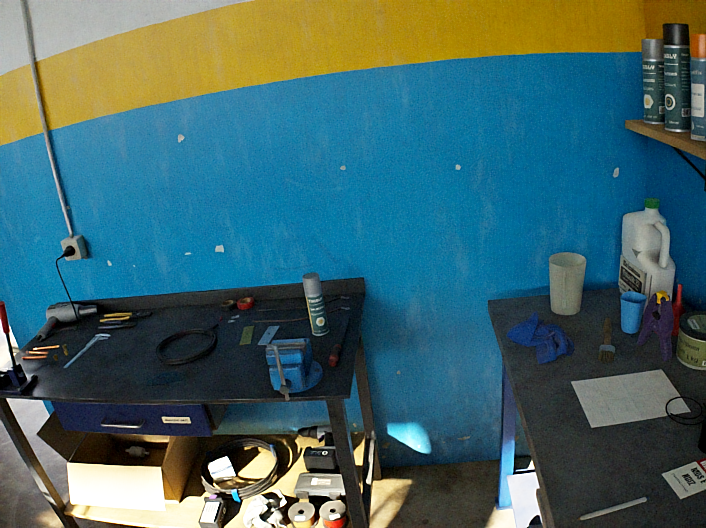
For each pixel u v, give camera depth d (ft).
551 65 4.766
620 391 3.464
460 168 5.272
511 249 5.573
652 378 3.518
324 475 5.657
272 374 4.043
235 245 5.818
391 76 4.961
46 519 6.288
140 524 5.284
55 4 4.808
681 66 3.147
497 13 4.618
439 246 5.629
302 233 5.697
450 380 6.307
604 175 5.152
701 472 2.570
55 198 5.763
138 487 5.273
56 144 5.484
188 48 4.974
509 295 5.792
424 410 6.522
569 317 4.558
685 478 2.566
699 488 2.466
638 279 4.345
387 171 5.349
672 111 3.322
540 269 5.637
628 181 5.149
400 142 5.218
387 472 6.873
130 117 5.307
